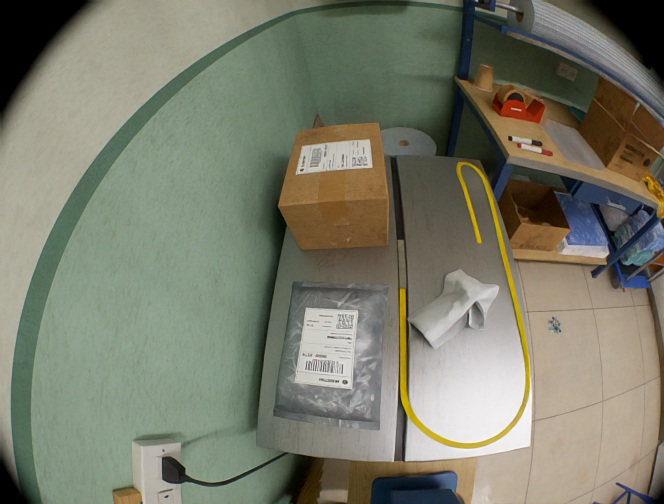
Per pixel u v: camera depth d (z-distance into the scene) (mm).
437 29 603
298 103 792
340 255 562
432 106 991
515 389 392
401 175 640
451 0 452
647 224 576
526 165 560
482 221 550
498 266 498
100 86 120
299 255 577
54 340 121
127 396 208
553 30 269
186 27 197
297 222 482
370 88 947
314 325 439
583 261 1010
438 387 423
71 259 146
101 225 182
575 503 593
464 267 510
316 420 416
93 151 148
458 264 514
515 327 440
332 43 733
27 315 91
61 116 89
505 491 784
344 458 394
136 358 234
